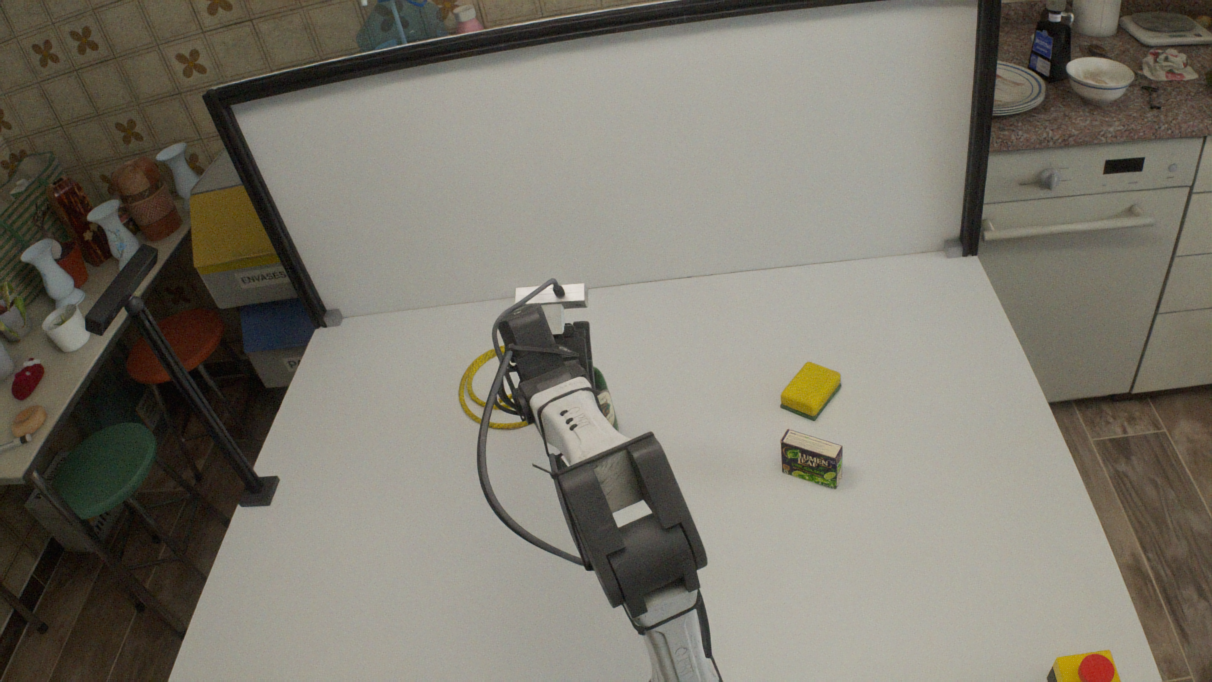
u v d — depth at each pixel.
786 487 1.199
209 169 2.048
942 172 1.440
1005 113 1.522
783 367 1.388
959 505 1.120
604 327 1.545
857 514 1.141
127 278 1.061
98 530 2.279
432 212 1.535
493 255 1.598
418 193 1.507
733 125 1.398
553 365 0.934
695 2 1.233
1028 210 1.623
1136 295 1.756
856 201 1.490
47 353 1.778
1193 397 2.039
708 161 1.447
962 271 1.497
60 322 1.770
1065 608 0.970
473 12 1.882
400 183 1.493
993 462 1.163
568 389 0.848
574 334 1.043
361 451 1.401
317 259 1.615
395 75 1.350
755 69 1.328
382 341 1.629
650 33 1.293
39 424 1.556
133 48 2.010
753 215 1.519
